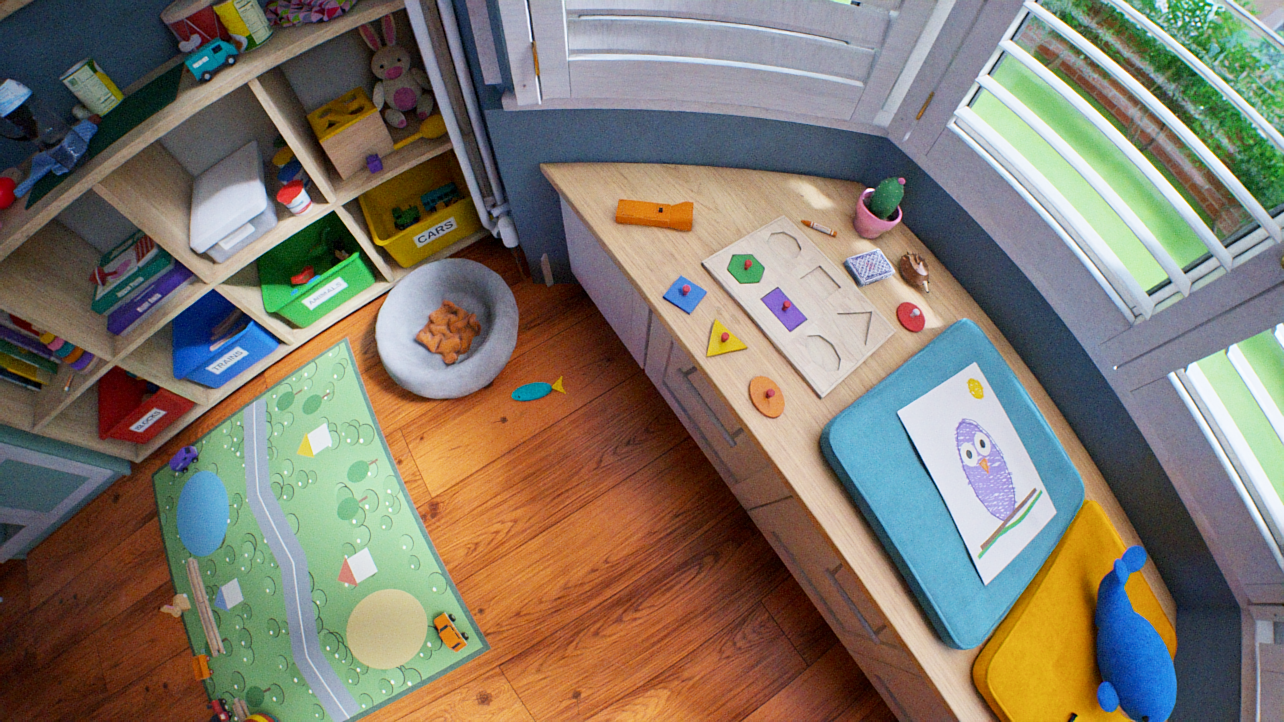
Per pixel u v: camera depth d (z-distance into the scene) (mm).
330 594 867
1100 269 540
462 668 839
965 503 538
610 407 1107
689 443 1081
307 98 850
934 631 513
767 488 744
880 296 733
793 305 699
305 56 764
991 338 716
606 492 1024
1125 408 535
